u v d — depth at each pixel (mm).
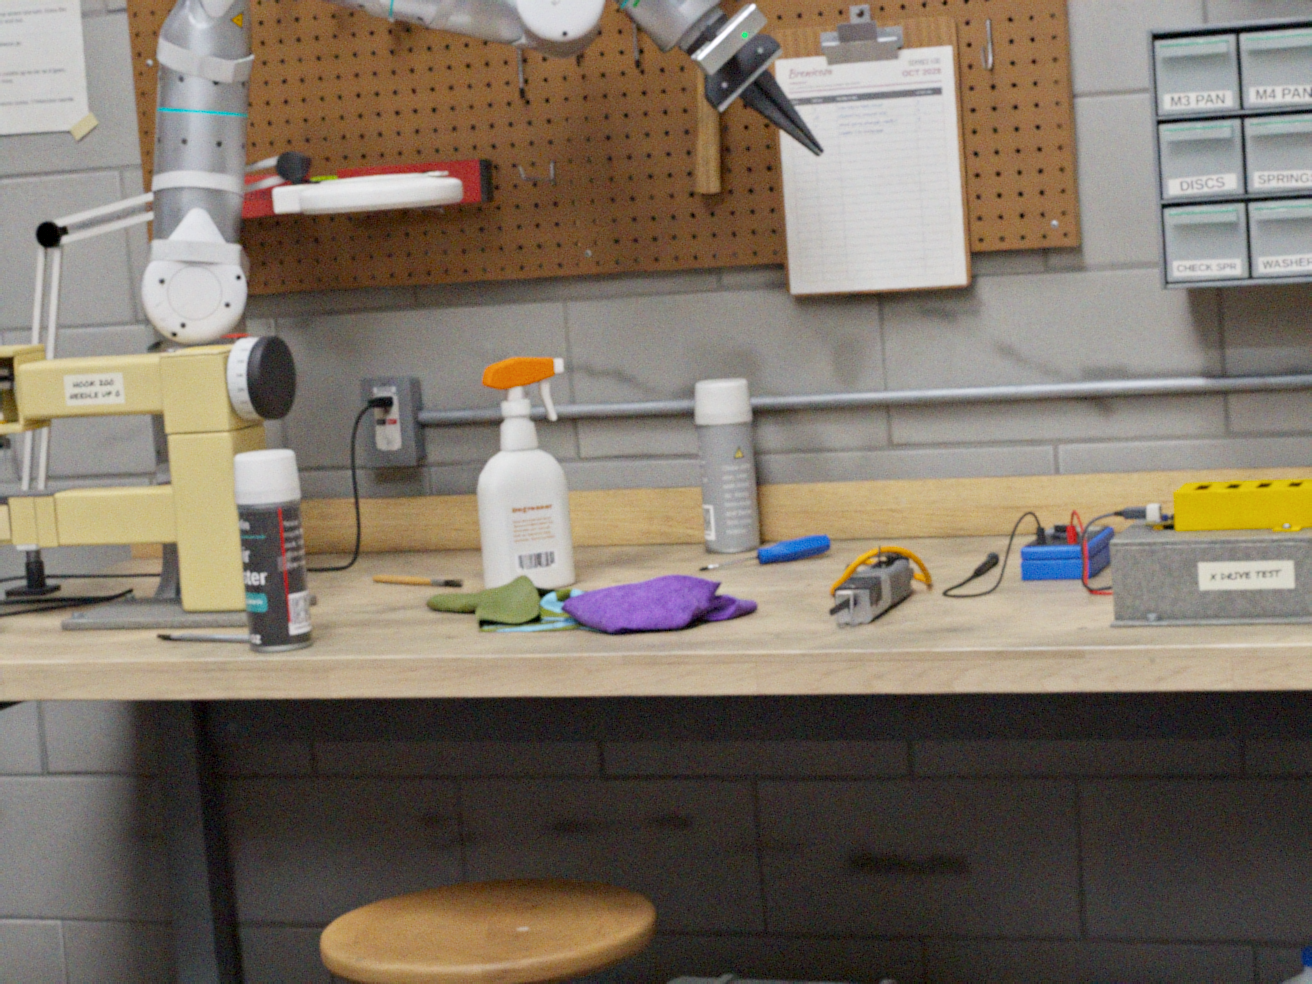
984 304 3569
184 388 3319
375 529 3847
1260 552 2853
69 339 3986
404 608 3353
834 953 3744
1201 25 3296
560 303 3749
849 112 3556
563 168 3694
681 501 3703
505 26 3480
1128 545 2894
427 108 3743
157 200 3424
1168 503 3502
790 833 3740
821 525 3647
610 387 3740
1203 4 3438
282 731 3903
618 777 3810
